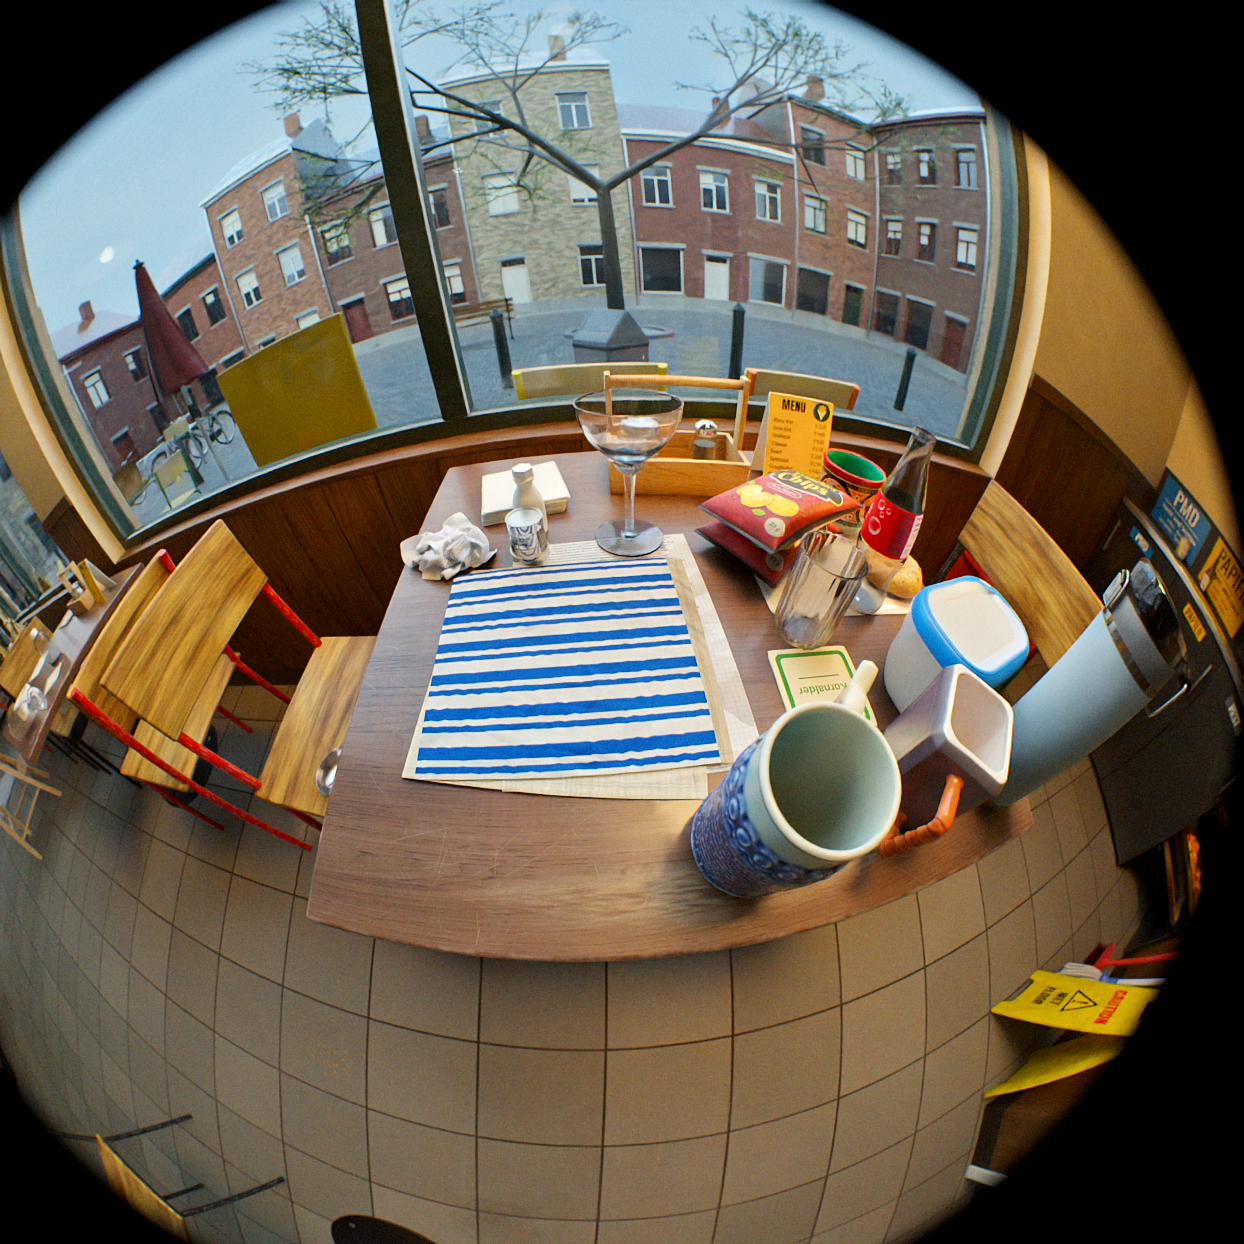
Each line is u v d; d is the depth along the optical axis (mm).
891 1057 362
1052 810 559
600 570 429
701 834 212
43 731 409
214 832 987
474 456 699
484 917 234
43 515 578
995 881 544
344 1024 630
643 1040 593
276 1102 410
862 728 146
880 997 499
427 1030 638
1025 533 351
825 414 423
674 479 503
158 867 877
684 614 377
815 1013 537
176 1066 369
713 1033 574
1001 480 535
